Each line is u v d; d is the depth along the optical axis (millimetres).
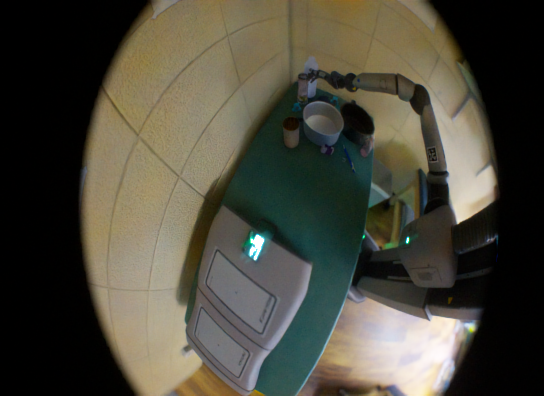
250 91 484
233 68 330
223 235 347
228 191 518
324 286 407
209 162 430
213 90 304
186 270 424
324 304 389
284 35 452
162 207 257
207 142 383
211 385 580
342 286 402
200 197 437
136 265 148
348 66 504
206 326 266
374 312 824
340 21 300
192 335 249
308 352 337
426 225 193
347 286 400
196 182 393
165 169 239
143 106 96
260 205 495
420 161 571
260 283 310
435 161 173
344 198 490
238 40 267
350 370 666
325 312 380
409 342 596
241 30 246
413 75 253
